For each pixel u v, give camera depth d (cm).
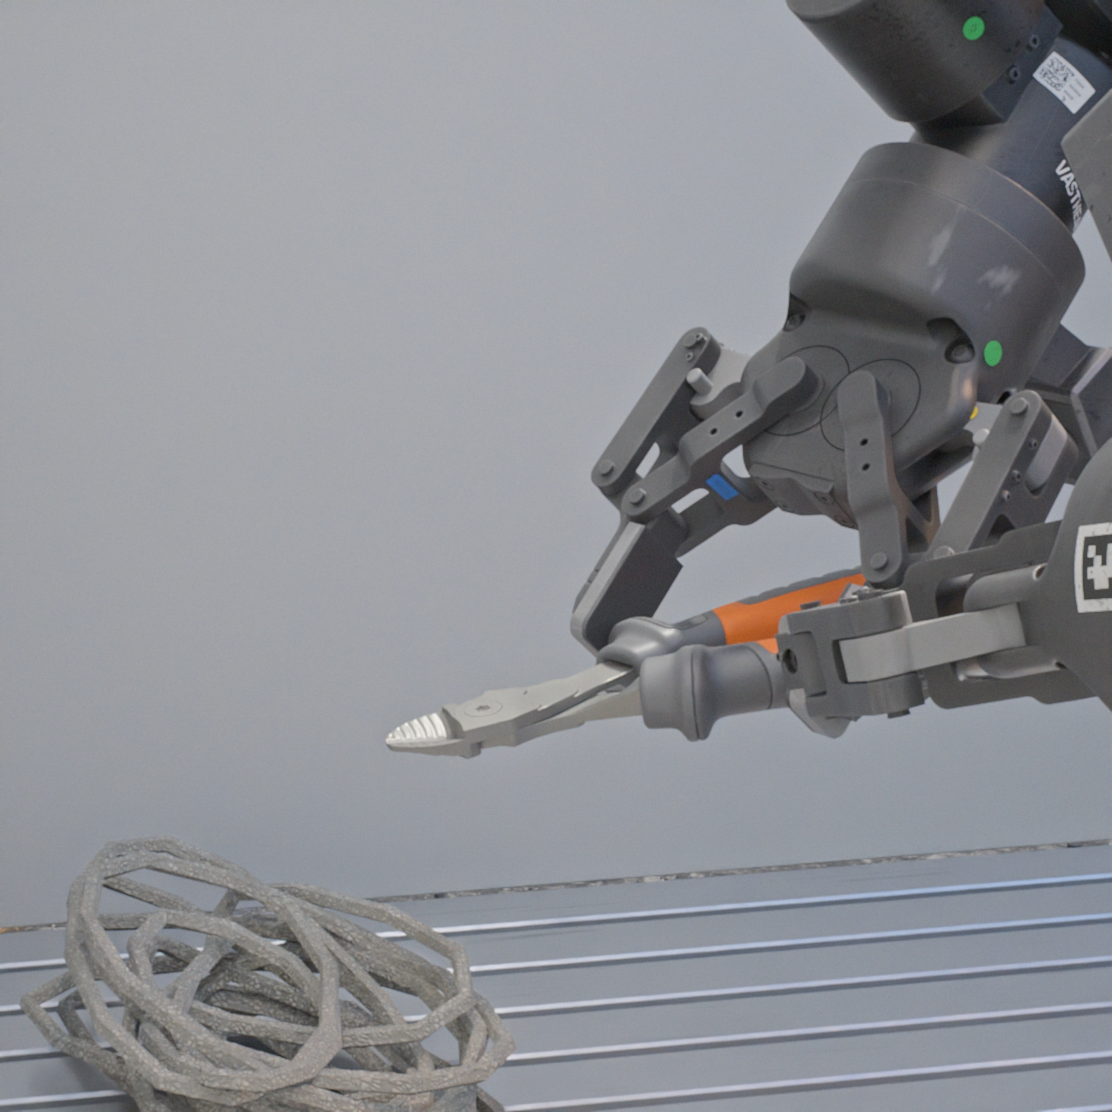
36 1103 113.9
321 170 121.4
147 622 126.6
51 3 117.4
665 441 79.0
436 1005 112.7
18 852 129.1
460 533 127.7
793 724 133.4
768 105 123.7
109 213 120.5
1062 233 73.8
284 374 124.0
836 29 72.9
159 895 120.8
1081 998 121.1
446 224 123.0
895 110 75.1
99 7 117.7
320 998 109.8
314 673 128.7
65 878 129.9
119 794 129.0
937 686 59.1
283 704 128.9
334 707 129.3
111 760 128.4
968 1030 118.3
